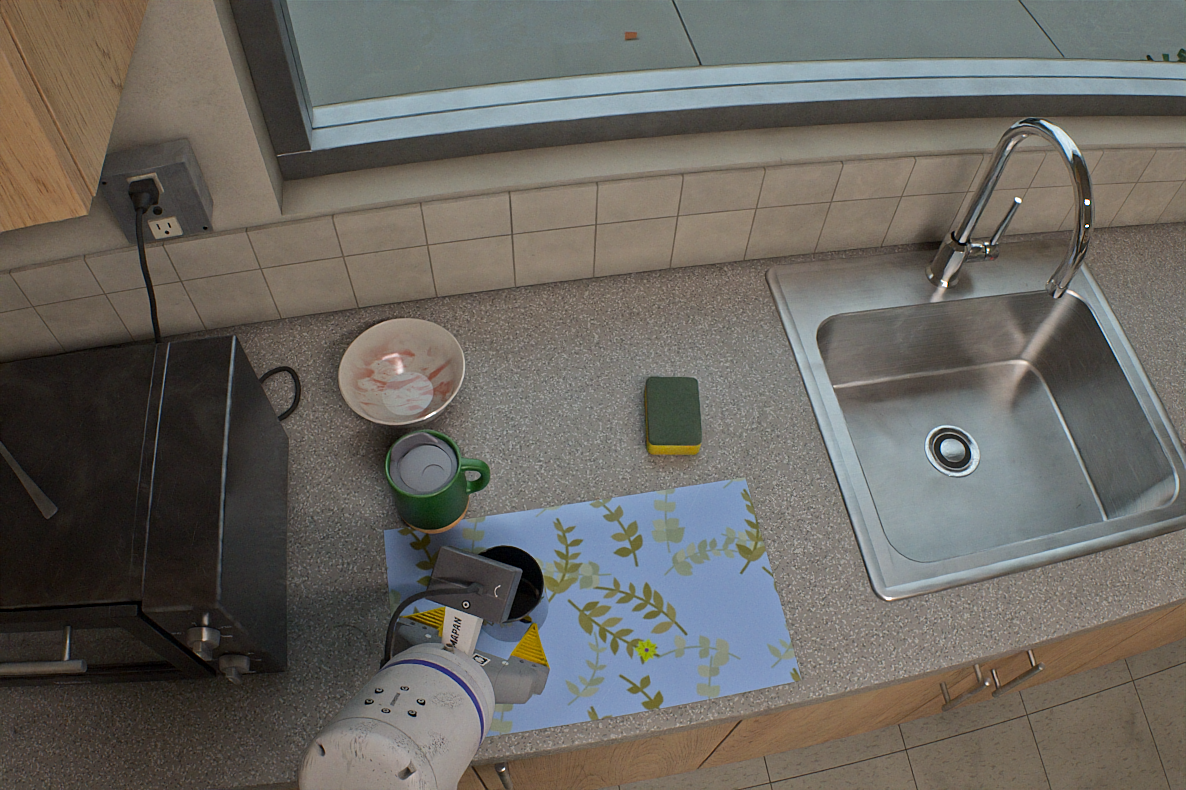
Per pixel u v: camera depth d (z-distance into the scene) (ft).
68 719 2.928
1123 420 3.967
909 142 3.781
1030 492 4.202
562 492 3.522
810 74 3.771
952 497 4.178
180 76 2.767
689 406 3.626
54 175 1.721
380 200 3.477
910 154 3.766
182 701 3.004
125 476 2.619
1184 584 3.354
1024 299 4.191
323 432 3.625
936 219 4.148
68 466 2.627
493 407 3.716
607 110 3.580
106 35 1.973
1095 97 3.876
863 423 4.385
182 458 2.662
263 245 3.504
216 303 3.736
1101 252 4.340
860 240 4.193
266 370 3.776
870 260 4.202
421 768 1.824
